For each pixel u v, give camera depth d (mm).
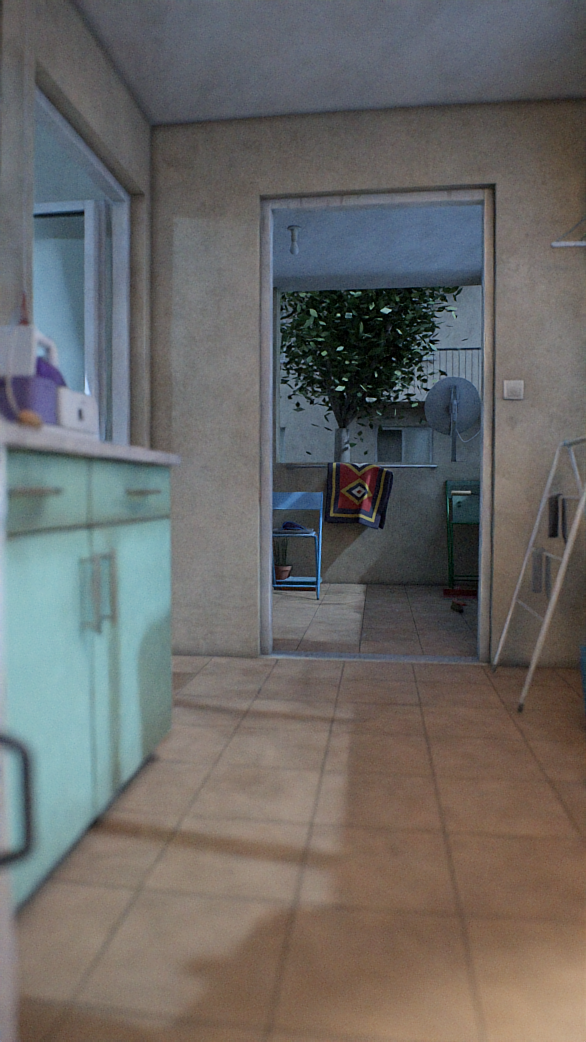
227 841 1430
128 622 1551
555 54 2478
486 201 2878
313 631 3617
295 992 985
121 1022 922
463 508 5235
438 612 4188
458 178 2842
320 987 996
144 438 2998
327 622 3867
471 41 2417
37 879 1126
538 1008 946
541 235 2806
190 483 3056
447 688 2564
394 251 4641
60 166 3077
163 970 1031
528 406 2843
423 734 2074
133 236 2967
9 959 782
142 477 1637
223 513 3041
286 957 1064
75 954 1064
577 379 2812
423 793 1663
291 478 5530
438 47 2455
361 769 1811
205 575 3064
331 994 981
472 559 5361
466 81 2666
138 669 1618
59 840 1208
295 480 5526
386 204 2953
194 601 3076
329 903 1210
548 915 1166
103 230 2928
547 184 2794
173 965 1042
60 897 1219
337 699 2429
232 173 2971
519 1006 951
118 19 2303
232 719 2212
